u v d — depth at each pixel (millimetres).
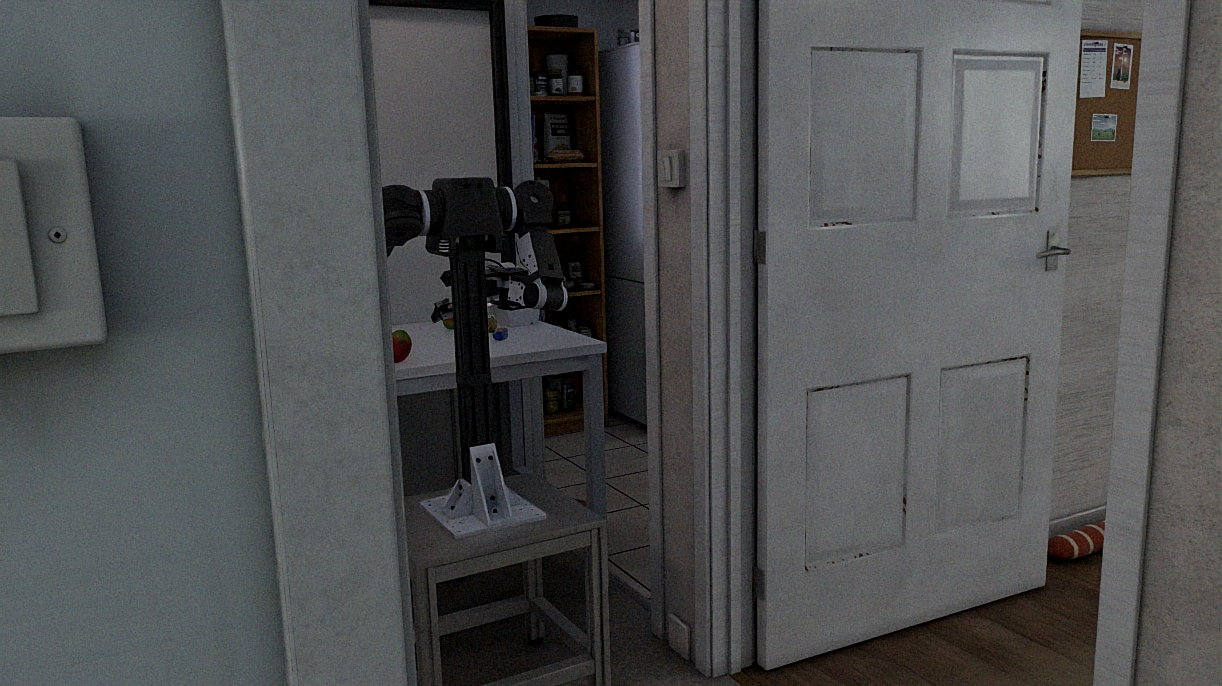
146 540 408
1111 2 2818
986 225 2468
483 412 2151
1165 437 1262
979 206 2455
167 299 398
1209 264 1186
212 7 389
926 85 2307
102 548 401
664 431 2441
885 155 2289
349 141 409
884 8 2216
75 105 372
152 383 400
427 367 2461
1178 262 1220
